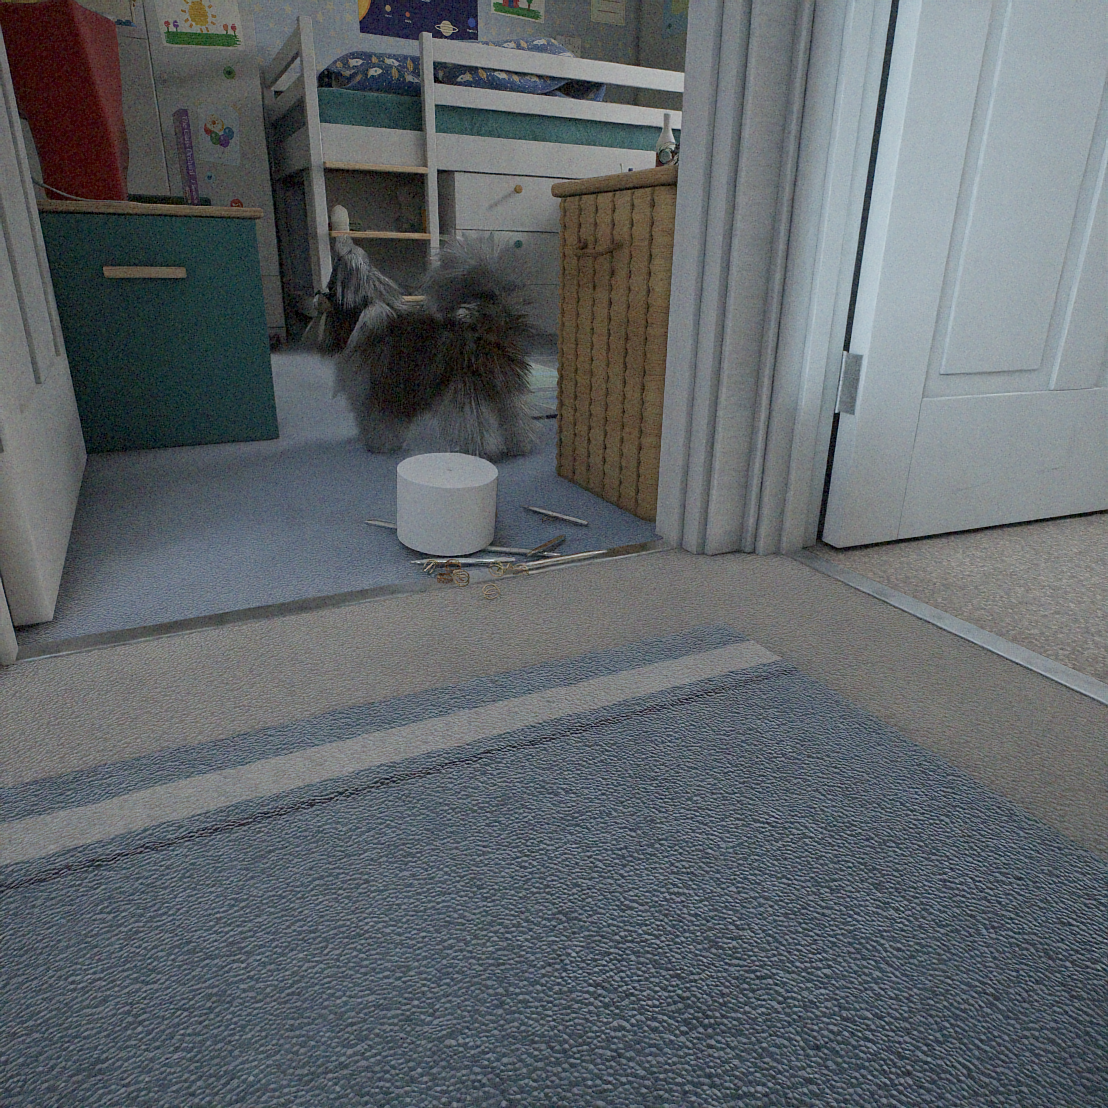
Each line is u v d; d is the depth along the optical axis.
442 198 3.320
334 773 0.596
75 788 0.574
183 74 3.032
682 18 3.975
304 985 0.425
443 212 3.333
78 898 0.479
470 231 3.268
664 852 0.526
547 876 0.503
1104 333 1.138
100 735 0.653
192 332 1.564
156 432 1.592
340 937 0.457
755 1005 0.419
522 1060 0.388
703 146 0.919
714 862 0.518
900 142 0.907
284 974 0.432
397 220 3.345
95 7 2.202
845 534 1.079
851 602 0.932
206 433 1.635
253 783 0.583
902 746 0.643
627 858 0.520
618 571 1.013
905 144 0.910
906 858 0.523
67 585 0.944
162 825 0.538
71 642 0.801
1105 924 0.471
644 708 0.691
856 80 0.884
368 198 3.411
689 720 0.674
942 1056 0.392
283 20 3.564
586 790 0.584
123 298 1.493
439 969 0.437
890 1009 0.418
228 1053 0.390
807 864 0.518
